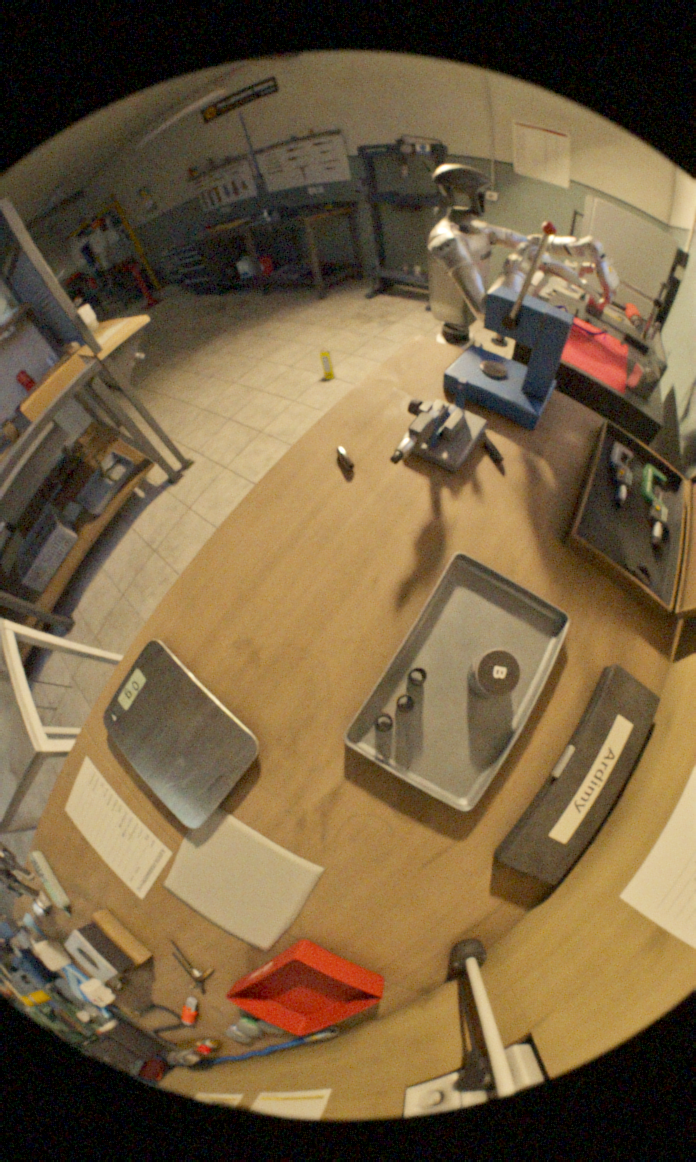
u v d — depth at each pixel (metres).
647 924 0.076
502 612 0.372
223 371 2.077
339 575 0.419
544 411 0.472
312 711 0.367
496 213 1.185
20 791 0.363
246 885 0.295
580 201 0.650
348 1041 0.135
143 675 0.390
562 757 0.286
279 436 1.718
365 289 2.352
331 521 0.446
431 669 0.363
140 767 0.347
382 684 0.364
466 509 0.426
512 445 0.454
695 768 0.165
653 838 0.159
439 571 0.403
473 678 0.325
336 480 0.468
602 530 0.382
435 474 0.451
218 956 0.245
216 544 0.461
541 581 0.379
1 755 0.376
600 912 0.140
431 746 0.334
